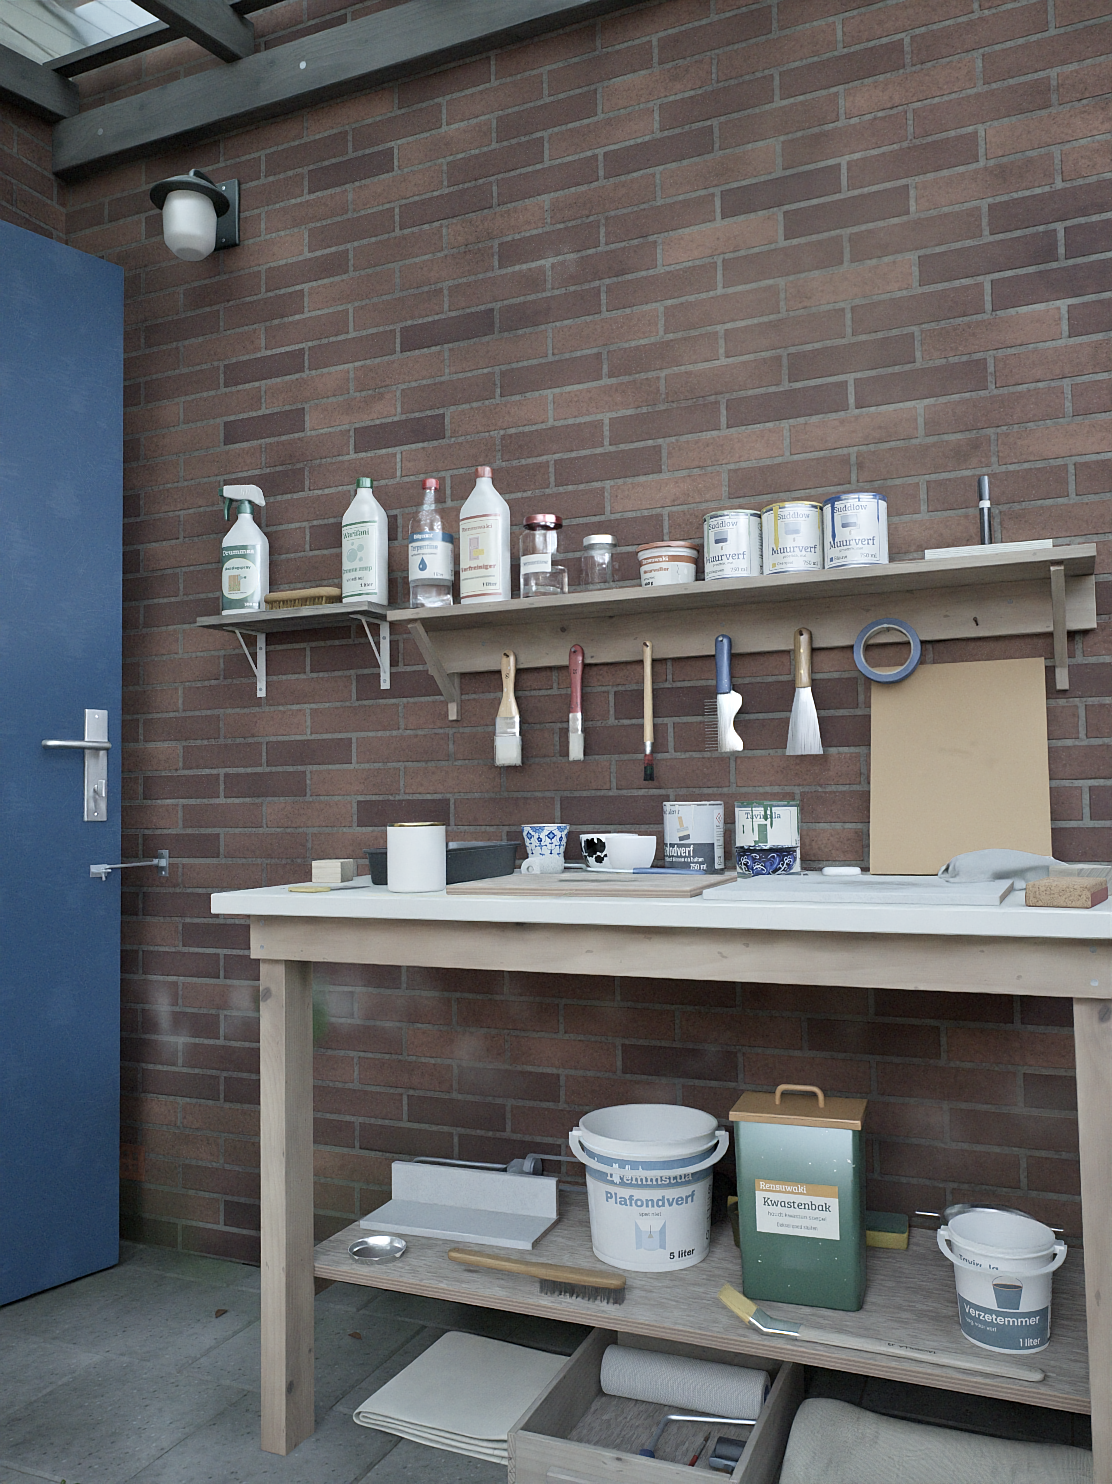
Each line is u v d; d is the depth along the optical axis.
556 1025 2.078
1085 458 1.769
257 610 2.283
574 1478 1.447
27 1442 1.681
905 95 1.905
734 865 1.960
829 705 1.908
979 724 1.776
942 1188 1.803
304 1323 1.681
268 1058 1.675
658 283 2.065
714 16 2.046
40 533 2.253
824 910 1.294
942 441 1.855
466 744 2.178
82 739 2.301
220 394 2.456
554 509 2.127
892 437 1.887
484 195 2.218
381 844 2.243
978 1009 1.794
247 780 2.380
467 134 2.240
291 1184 1.667
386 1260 1.708
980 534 1.775
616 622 2.042
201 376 2.479
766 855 1.643
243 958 2.363
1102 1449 1.222
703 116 2.046
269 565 2.383
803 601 1.910
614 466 2.083
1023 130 1.828
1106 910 1.193
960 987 1.279
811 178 1.962
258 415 2.413
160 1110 2.431
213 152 2.495
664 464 2.045
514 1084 2.106
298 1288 1.672
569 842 2.084
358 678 2.282
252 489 2.310
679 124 2.063
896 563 1.709
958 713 1.794
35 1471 1.609
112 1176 2.305
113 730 2.355
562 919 1.421
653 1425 1.681
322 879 1.824
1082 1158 1.242
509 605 1.965
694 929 1.405
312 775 2.316
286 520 2.371
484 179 2.220
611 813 2.054
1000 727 1.763
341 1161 2.246
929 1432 1.564
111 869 2.337
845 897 1.326
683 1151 1.668
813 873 1.848
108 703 2.349
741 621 1.950
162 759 2.473
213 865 2.405
